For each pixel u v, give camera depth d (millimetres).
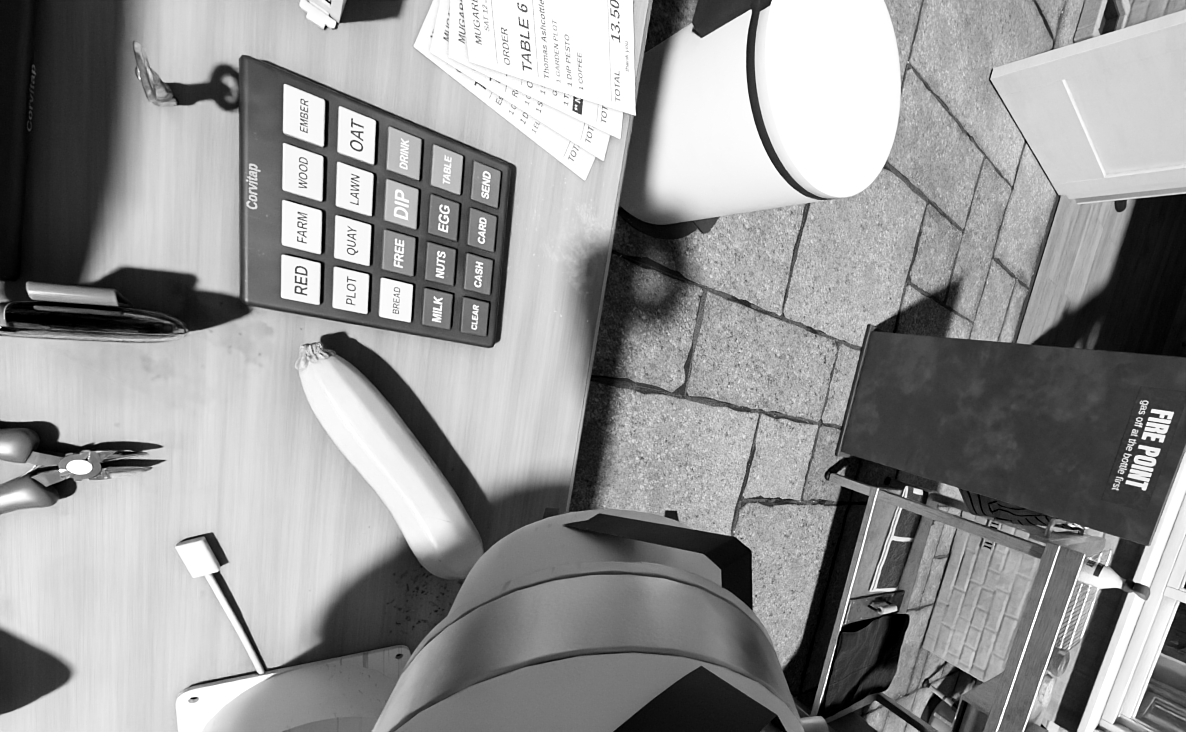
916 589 2743
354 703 363
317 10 299
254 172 291
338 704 356
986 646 2726
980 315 2392
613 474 1342
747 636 93
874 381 1837
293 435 346
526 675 68
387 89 330
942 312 2169
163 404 303
